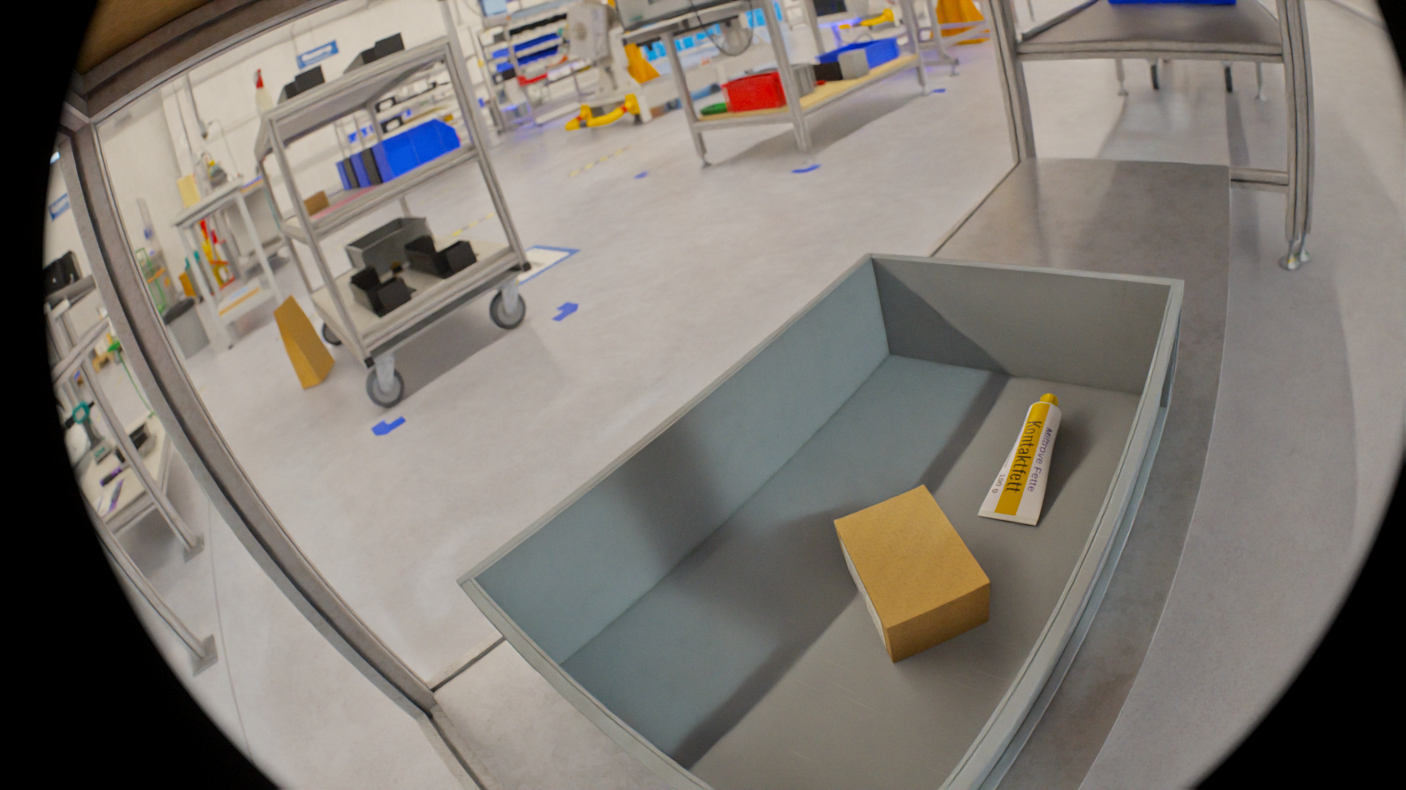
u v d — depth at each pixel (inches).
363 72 56.01
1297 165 35.42
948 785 8.16
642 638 19.94
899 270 29.88
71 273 42.67
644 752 10.55
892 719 14.56
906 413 28.03
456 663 20.29
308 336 78.27
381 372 62.43
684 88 118.02
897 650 16.20
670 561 22.88
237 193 113.04
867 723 14.68
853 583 20.14
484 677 19.03
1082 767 10.59
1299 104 33.12
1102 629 14.70
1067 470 21.43
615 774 14.57
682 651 19.06
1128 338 22.84
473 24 448.53
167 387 12.21
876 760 13.34
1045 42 49.65
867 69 118.33
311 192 372.94
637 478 21.49
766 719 15.72
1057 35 52.21
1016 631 15.97
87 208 9.59
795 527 23.55
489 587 17.30
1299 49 32.04
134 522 36.47
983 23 181.99
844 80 118.48
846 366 30.00
